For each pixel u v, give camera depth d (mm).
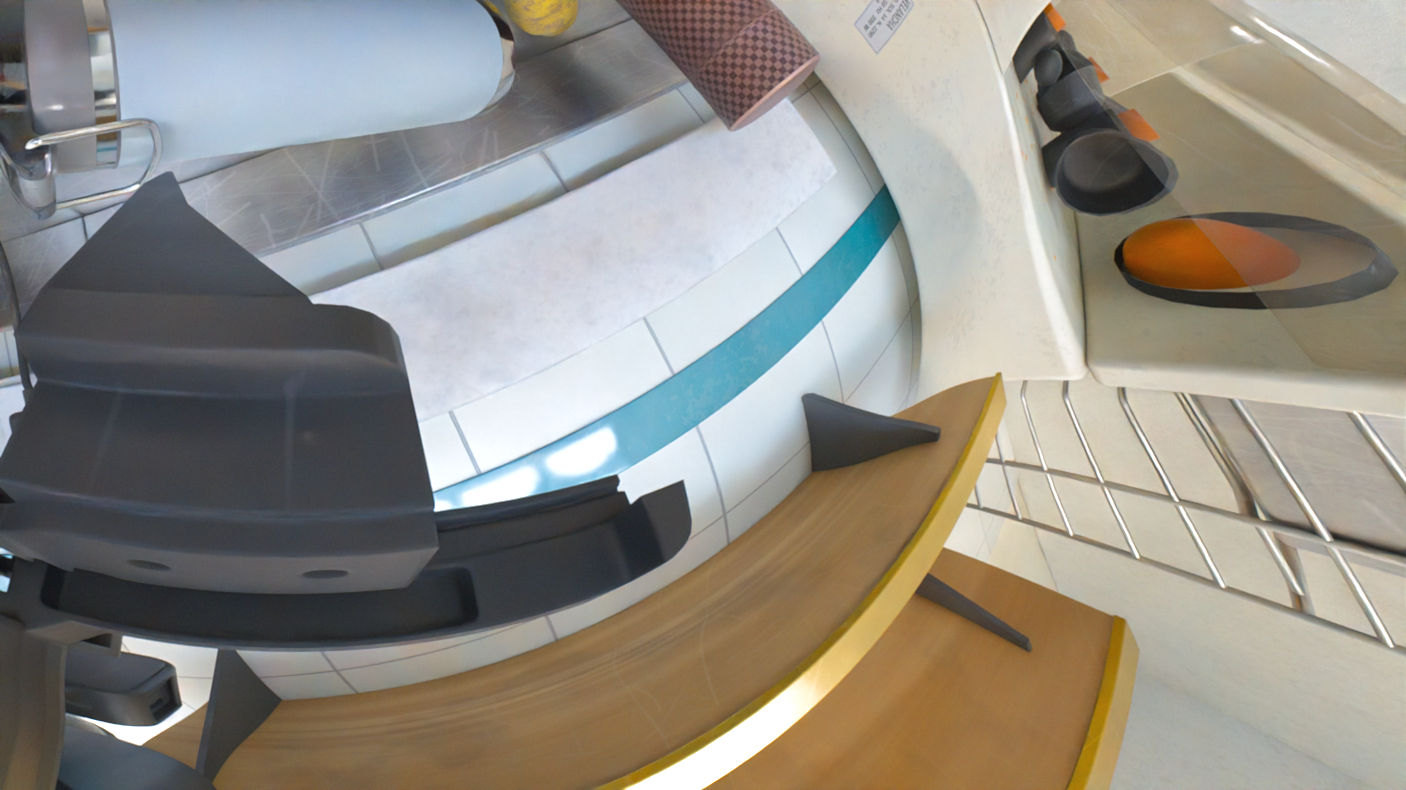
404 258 346
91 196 186
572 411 265
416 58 219
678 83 367
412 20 223
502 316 265
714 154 289
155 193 84
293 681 156
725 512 176
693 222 268
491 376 247
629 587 162
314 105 201
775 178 268
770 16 220
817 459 152
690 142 298
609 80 378
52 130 157
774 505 151
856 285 239
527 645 148
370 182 367
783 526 100
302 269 353
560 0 280
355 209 358
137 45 166
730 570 96
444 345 262
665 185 286
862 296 230
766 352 242
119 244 52
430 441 273
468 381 248
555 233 285
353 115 215
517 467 249
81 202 184
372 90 212
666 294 249
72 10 163
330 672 162
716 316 273
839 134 314
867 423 103
